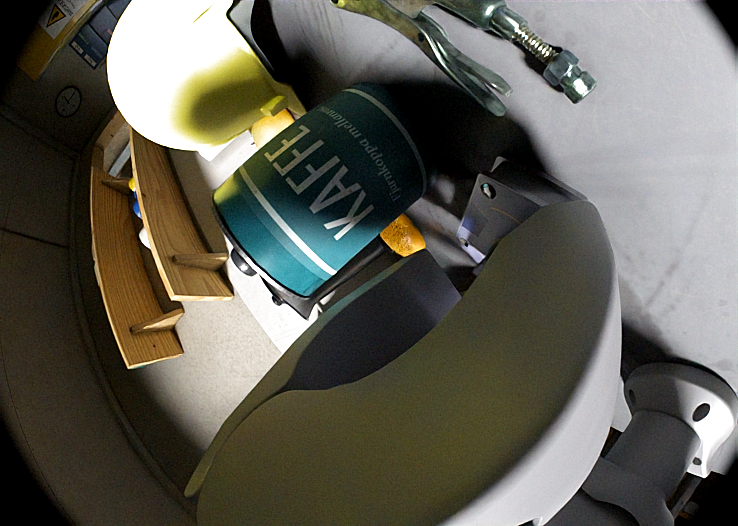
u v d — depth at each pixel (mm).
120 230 516
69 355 338
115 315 347
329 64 142
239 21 93
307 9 96
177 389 505
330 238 127
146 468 365
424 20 61
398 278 86
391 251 424
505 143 88
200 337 540
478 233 130
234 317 552
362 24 86
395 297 85
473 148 109
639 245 53
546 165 77
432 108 109
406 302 87
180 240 471
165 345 474
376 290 82
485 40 55
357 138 116
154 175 492
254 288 551
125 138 1158
